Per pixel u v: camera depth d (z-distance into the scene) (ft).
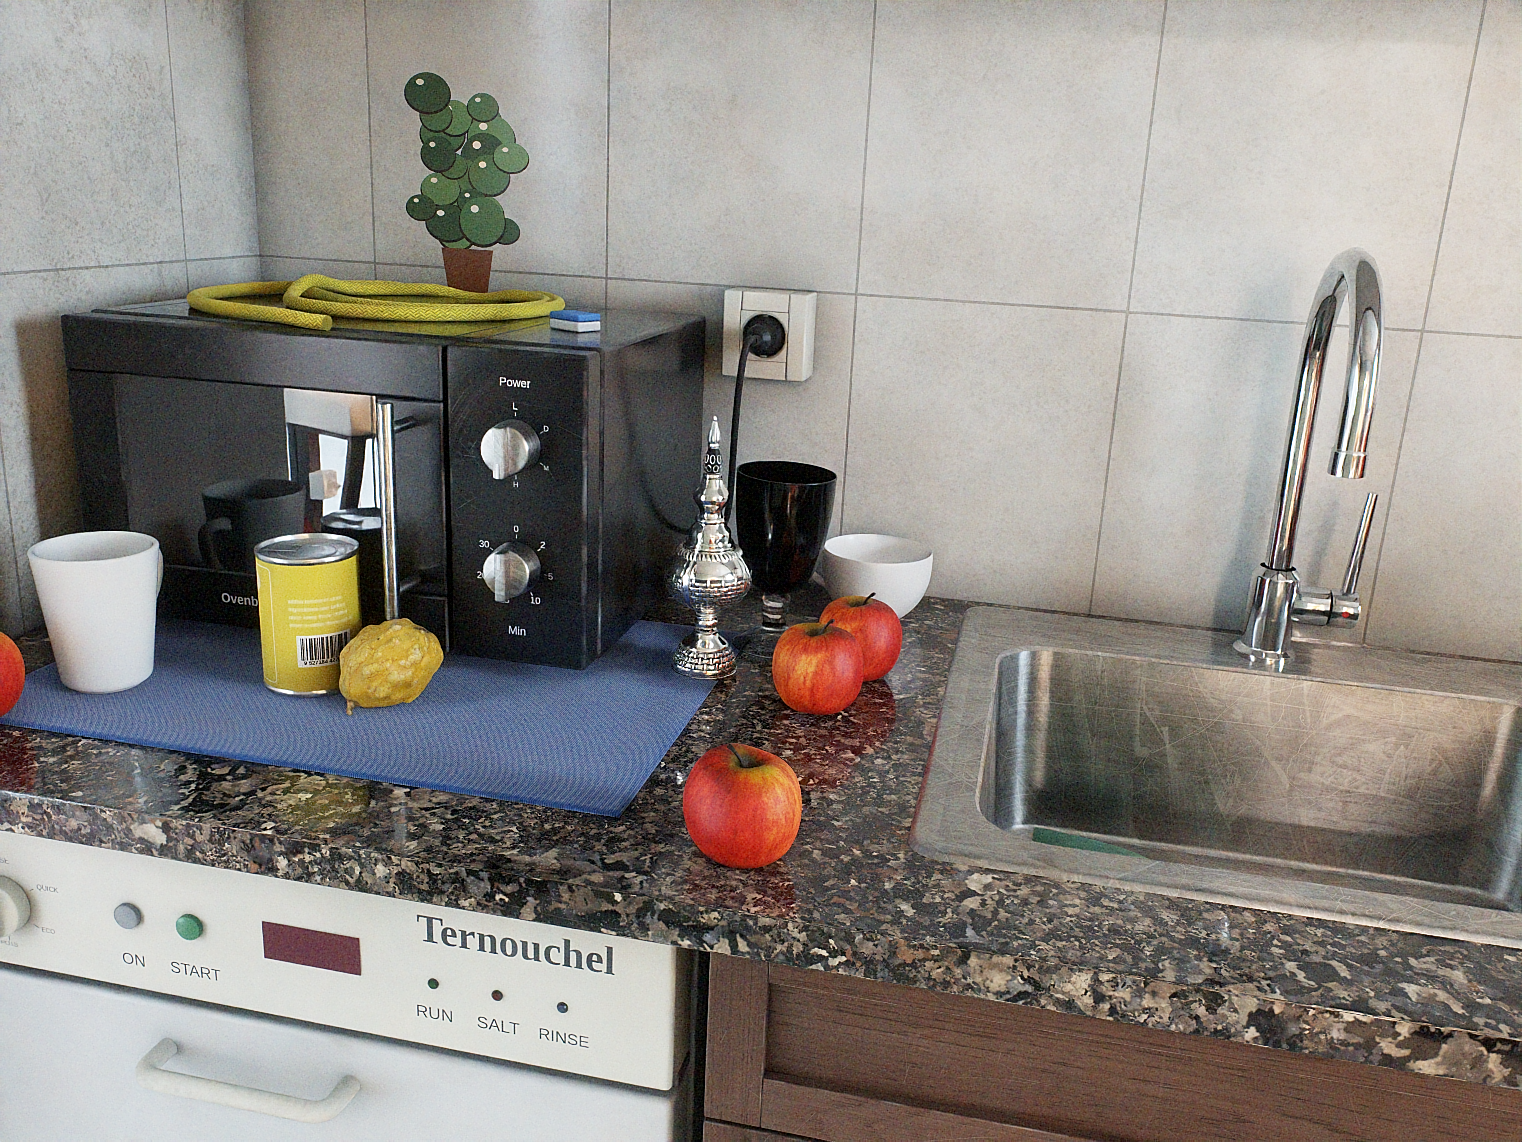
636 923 2.403
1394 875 3.692
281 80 4.244
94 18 3.579
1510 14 3.440
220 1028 2.908
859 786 2.858
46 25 3.417
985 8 3.718
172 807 2.620
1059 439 4.002
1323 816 3.704
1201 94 3.655
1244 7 3.573
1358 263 3.064
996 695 3.544
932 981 2.298
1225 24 3.594
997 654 3.699
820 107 3.892
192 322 3.297
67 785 2.690
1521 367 3.663
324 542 3.264
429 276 4.315
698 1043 2.845
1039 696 3.807
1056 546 4.095
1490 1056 2.107
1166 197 3.748
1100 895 2.458
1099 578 4.092
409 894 2.500
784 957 2.352
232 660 3.385
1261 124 3.642
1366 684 3.611
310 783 2.749
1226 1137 2.428
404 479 3.235
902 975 2.308
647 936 2.405
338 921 2.731
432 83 4.133
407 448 3.210
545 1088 2.750
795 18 3.840
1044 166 3.798
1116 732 3.785
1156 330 3.853
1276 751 3.696
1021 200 3.838
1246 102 3.635
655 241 4.114
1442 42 3.491
